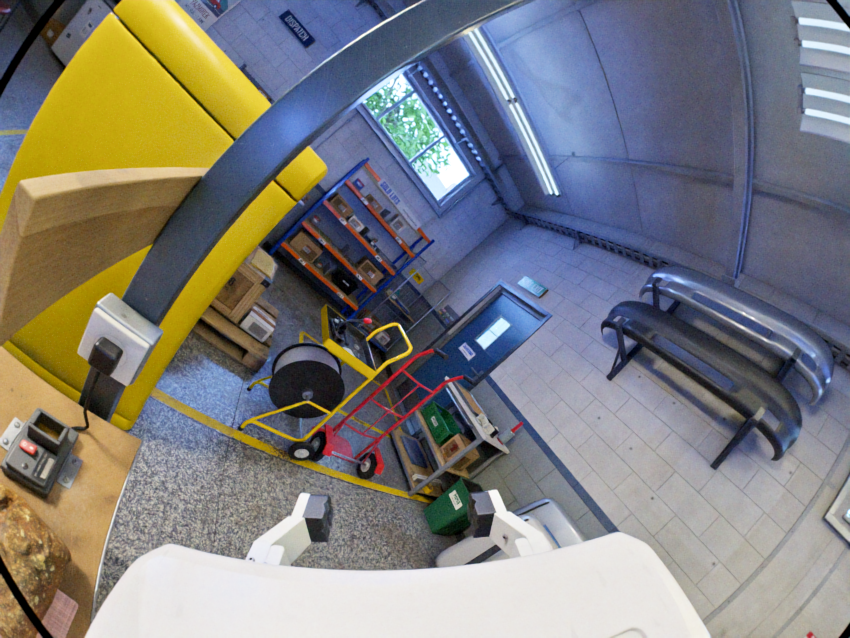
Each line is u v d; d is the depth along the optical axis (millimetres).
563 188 3573
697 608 968
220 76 465
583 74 1925
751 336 1328
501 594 71
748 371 1238
